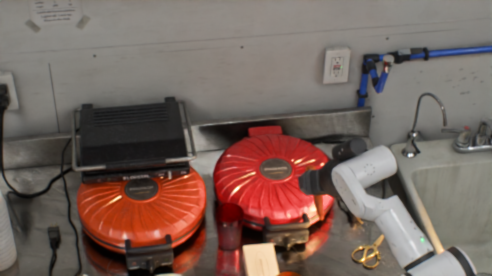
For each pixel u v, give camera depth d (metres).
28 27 2.316
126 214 2.265
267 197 2.326
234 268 2.273
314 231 2.378
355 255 2.317
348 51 2.509
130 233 2.227
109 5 2.313
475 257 2.854
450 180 2.704
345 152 1.805
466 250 2.871
